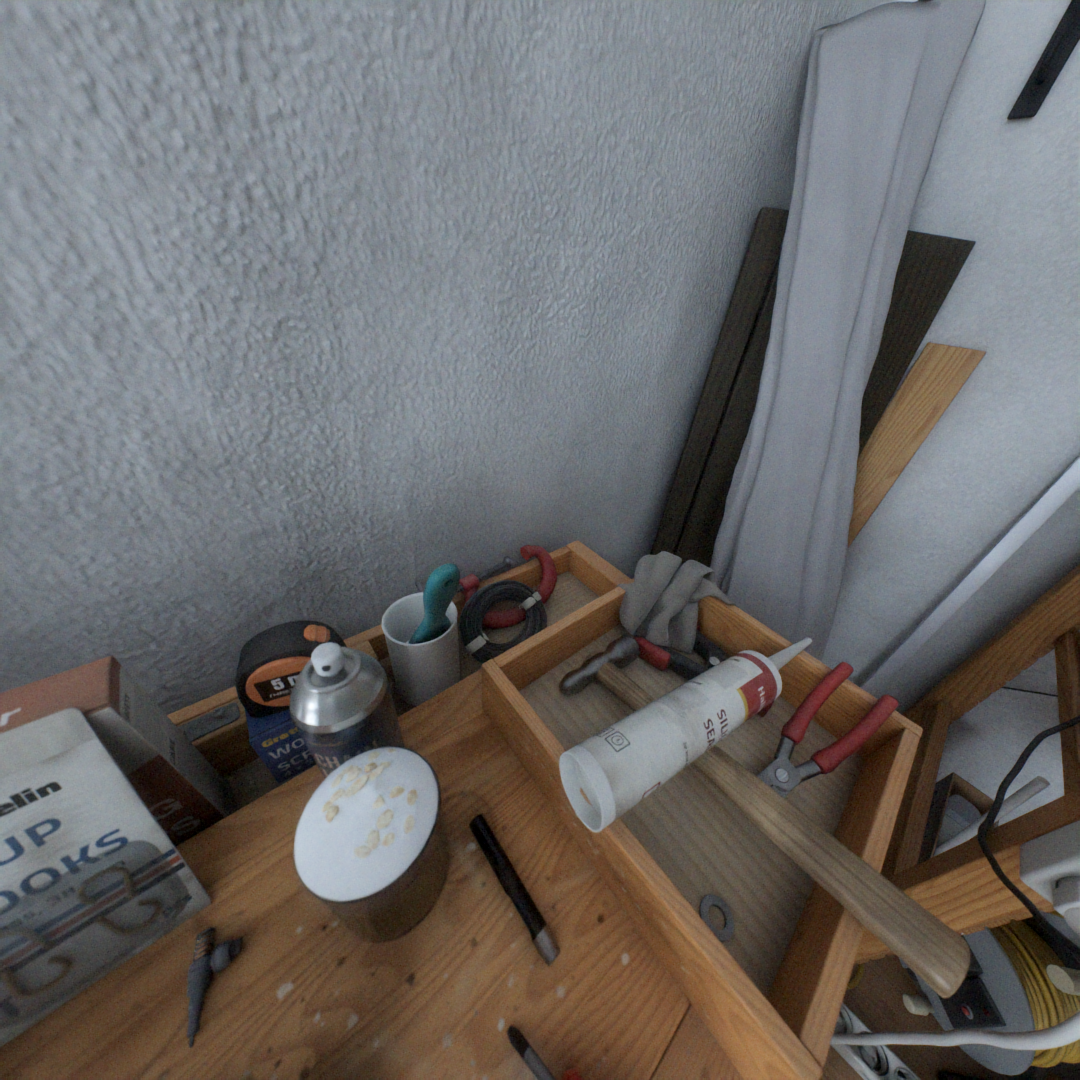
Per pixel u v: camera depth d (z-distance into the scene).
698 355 0.667
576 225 0.400
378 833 0.193
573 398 0.521
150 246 0.229
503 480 0.510
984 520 0.638
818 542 0.610
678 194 0.465
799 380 0.553
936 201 0.572
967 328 0.587
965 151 0.539
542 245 0.388
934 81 0.464
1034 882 0.295
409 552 0.469
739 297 0.615
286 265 0.272
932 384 0.622
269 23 0.219
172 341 0.254
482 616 0.474
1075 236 0.496
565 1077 0.203
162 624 0.332
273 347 0.291
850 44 0.465
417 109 0.277
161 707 0.368
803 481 0.578
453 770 0.335
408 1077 0.208
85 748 0.203
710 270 0.574
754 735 0.389
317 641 0.287
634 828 0.309
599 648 0.456
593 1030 0.228
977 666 0.661
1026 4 0.472
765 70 0.456
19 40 0.177
